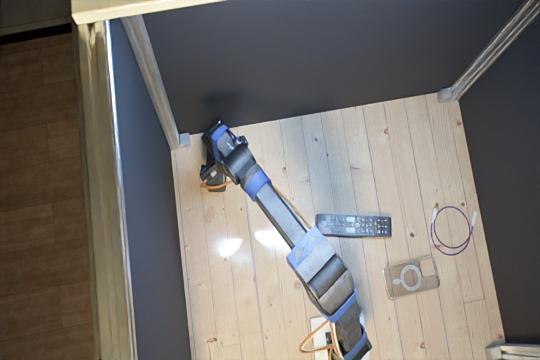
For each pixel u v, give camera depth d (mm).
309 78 1196
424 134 1399
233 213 1364
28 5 2239
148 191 892
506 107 1184
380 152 1391
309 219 1361
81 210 2093
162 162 1159
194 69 1063
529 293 1178
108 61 526
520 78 1118
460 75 1327
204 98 1200
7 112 2160
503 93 1190
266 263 1343
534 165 1104
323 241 951
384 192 1373
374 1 941
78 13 510
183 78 1091
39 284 2045
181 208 1366
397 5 967
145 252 787
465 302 1326
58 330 2016
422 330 1315
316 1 909
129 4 511
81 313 2027
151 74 988
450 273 1338
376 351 1307
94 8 510
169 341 938
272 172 1382
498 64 1197
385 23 1022
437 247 1346
